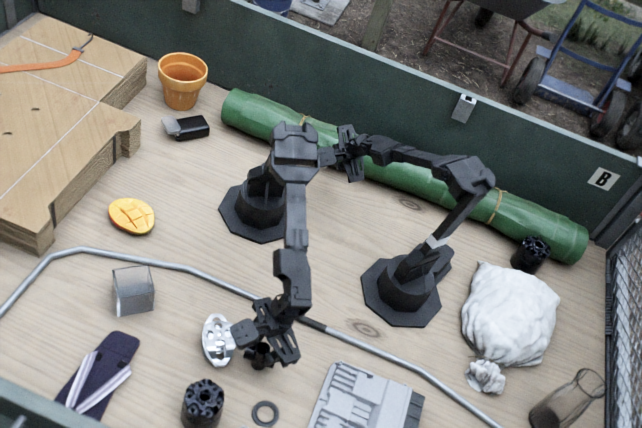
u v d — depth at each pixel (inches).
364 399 52.88
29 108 62.42
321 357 56.04
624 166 67.00
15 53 67.39
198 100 75.63
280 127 50.22
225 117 71.24
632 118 127.23
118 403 49.24
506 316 58.90
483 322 59.22
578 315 66.35
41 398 36.37
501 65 130.86
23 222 53.32
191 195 65.31
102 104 65.15
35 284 54.47
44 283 54.73
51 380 49.26
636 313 98.23
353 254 64.93
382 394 53.39
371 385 53.73
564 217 69.66
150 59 78.80
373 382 53.97
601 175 68.63
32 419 38.42
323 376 54.83
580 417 57.98
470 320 60.12
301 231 48.49
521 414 56.78
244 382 52.79
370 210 69.78
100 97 65.79
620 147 127.16
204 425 47.71
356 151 61.01
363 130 75.39
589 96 138.68
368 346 57.20
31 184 56.20
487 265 65.47
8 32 76.08
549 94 133.13
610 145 128.19
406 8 147.48
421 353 58.72
